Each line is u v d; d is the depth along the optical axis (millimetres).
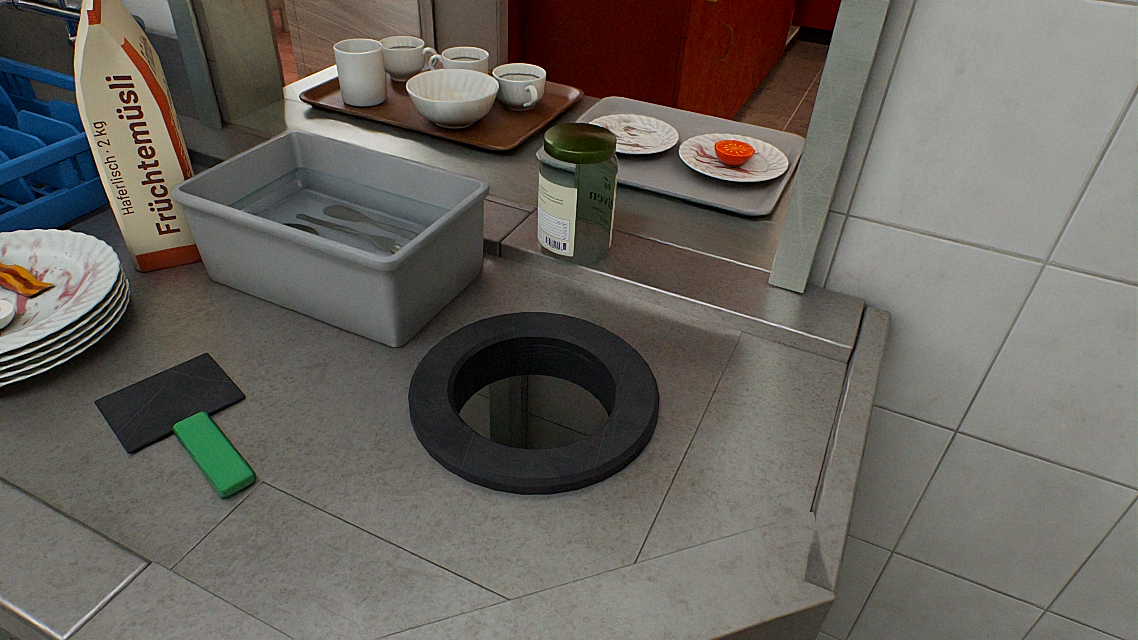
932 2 674
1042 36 652
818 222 803
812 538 588
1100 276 737
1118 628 957
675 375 771
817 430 715
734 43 2956
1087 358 787
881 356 779
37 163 900
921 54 701
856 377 747
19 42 1289
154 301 834
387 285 729
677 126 1234
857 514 1047
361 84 1213
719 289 863
